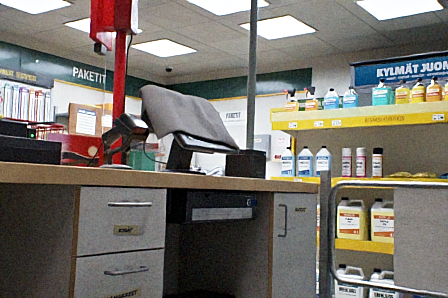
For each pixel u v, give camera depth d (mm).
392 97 3602
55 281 1356
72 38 6042
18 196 1479
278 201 2113
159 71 7549
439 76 4966
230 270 2180
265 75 6880
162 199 1570
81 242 1332
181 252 2340
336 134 4003
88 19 5305
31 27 5695
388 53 5971
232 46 6117
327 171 2381
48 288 1370
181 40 5944
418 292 2125
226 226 2209
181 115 1890
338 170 3971
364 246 3412
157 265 1549
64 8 5042
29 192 1451
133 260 1473
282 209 2137
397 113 3410
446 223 2093
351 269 3495
